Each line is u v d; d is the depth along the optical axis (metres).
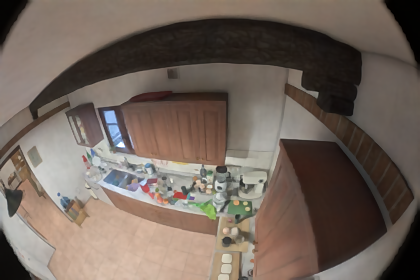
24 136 0.883
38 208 1.546
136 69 0.480
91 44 0.327
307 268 0.166
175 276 1.348
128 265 1.378
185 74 1.391
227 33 0.359
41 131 1.309
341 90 0.354
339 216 0.210
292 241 0.301
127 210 2.201
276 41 0.344
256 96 1.367
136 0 0.161
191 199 1.735
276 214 0.505
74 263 0.946
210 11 0.286
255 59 0.390
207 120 1.254
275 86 1.270
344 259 0.104
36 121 1.161
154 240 1.898
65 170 1.902
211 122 1.253
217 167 1.737
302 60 0.348
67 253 1.048
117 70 0.485
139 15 0.243
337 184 0.302
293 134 1.102
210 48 0.394
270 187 0.673
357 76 0.287
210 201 1.698
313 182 0.336
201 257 1.665
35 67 0.173
